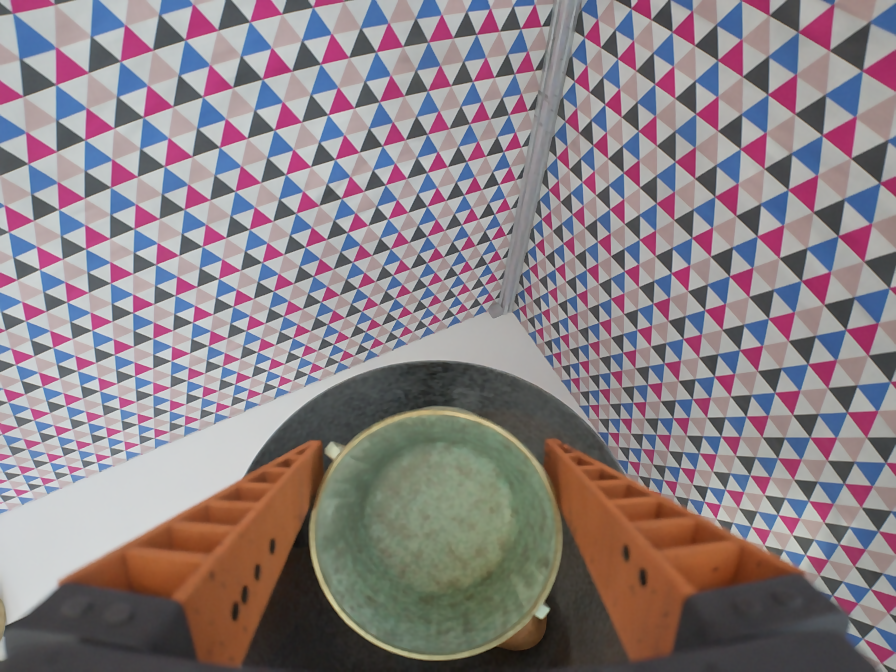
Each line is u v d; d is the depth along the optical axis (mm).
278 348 646
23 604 525
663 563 79
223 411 694
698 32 321
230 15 305
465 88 465
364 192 512
